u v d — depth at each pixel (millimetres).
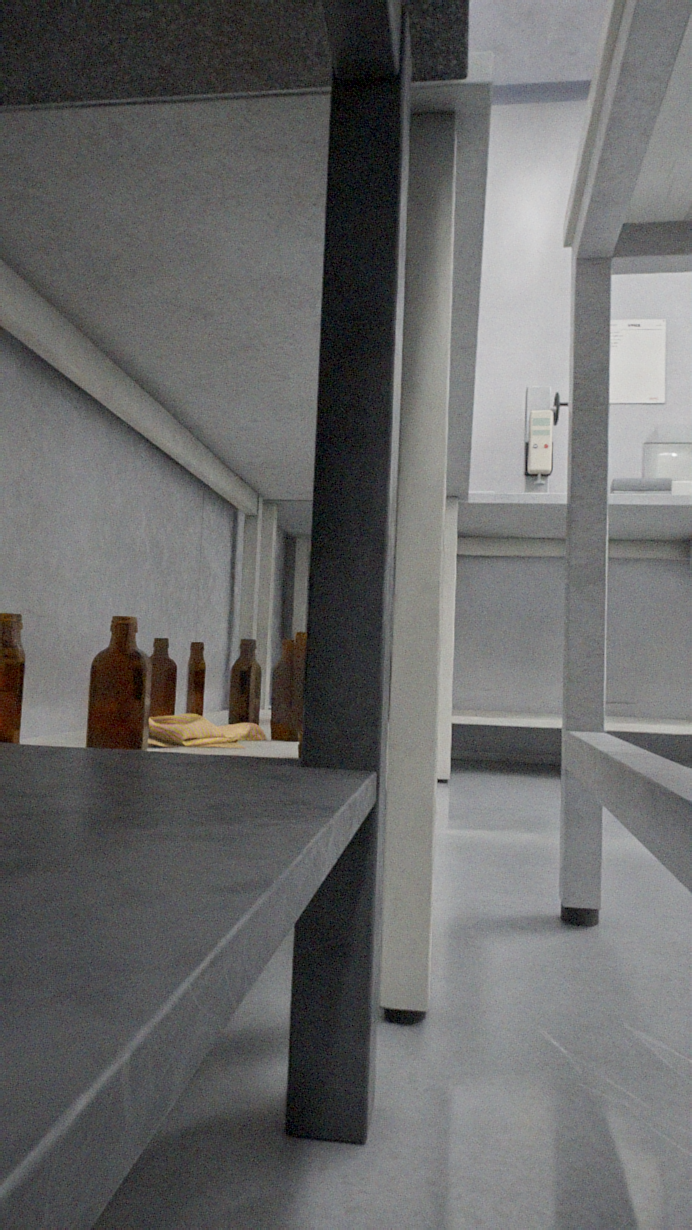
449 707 2140
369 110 530
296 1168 455
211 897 208
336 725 500
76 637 1359
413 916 650
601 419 971
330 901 492
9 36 611
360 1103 480
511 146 2976
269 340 1204
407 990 646
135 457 1581
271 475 2036
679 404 2822
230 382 1387
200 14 583
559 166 2946
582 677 950
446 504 2185
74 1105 108
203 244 938
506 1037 632
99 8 582
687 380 2825
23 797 350
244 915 195
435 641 666
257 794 384
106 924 183
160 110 715
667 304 2855
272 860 252
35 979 150
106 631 1474
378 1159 466
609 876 1173
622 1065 593
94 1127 111
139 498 1606
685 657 2751
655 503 2197
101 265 997
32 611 1217
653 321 2852
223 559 2184
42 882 216
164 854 254
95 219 895
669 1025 666
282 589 2917
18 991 144
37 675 1237
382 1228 408
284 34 599
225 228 902
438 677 664
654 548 2726
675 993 736
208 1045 163
